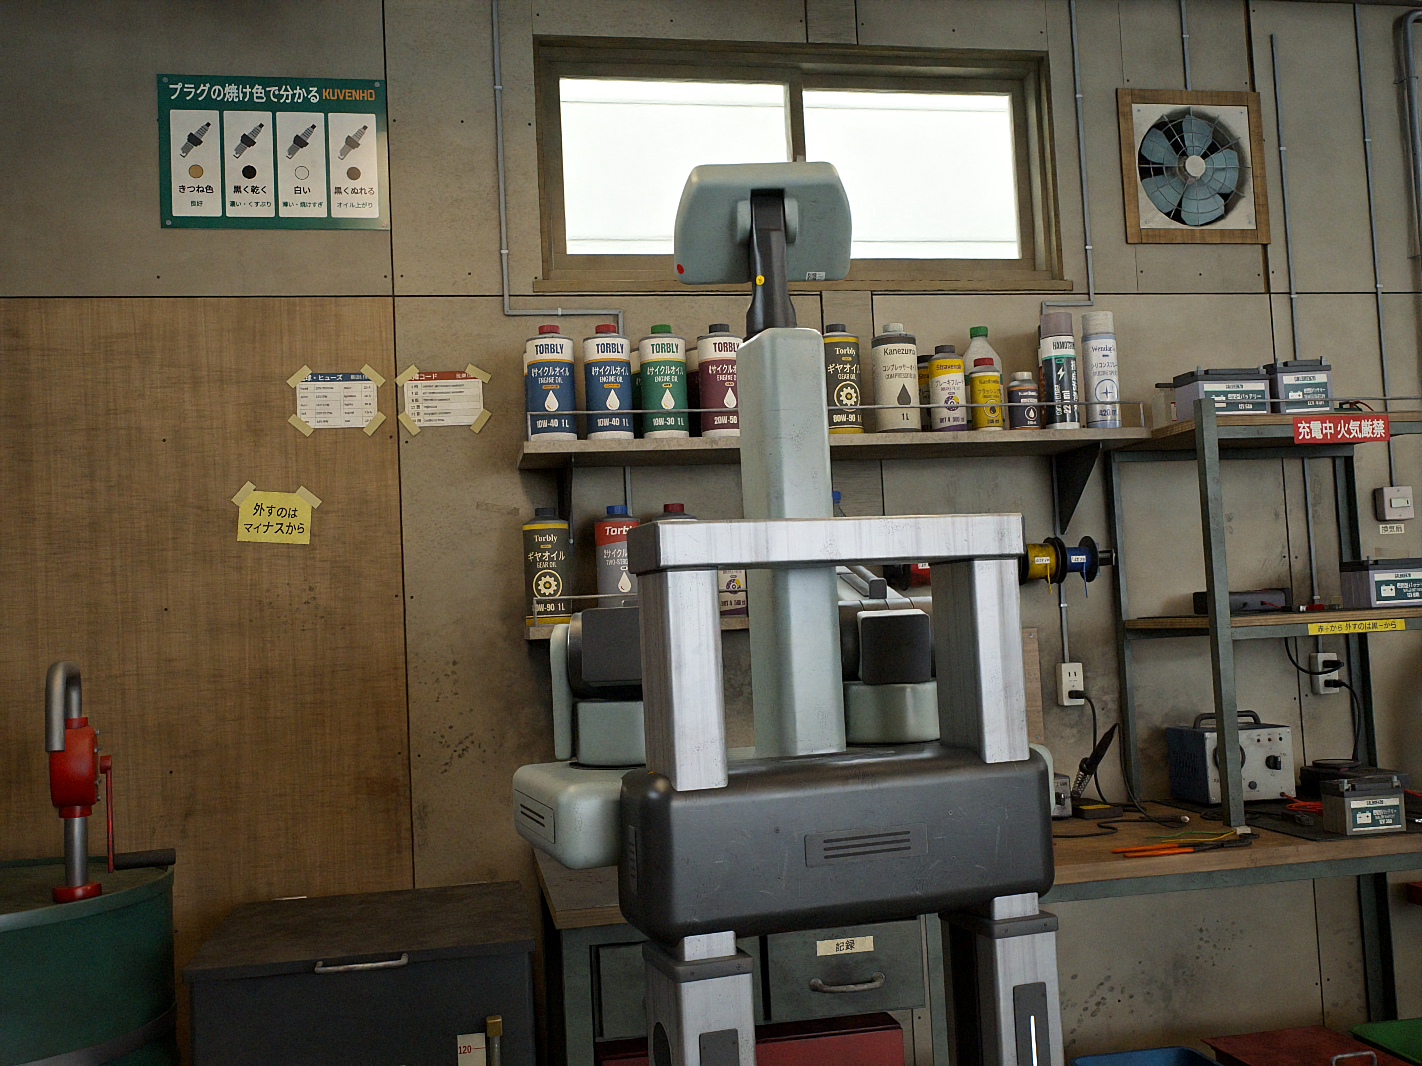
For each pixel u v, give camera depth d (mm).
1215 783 2671
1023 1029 1445
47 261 2532
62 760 2036
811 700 1531
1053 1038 1458
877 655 1677
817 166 1626
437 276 2661
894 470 2807
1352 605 2685
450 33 2699
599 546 2571
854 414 2587
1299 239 3015
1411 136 3052
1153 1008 2831
